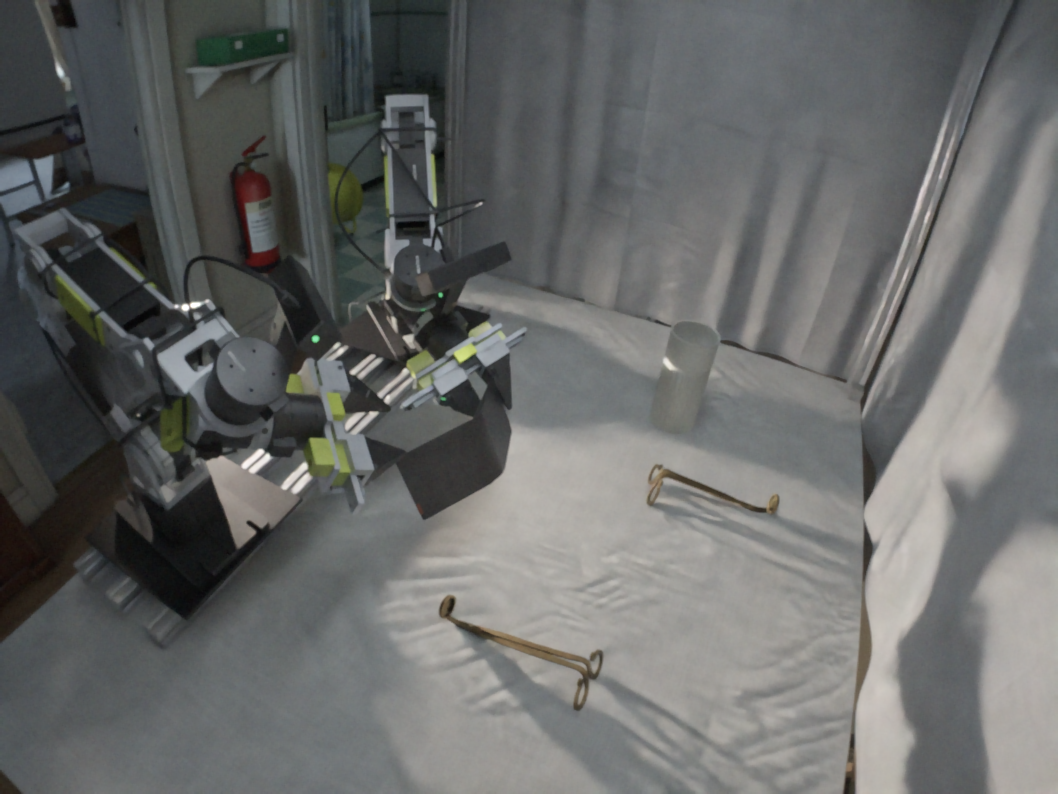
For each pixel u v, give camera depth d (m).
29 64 2.973
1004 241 0.572
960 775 0.376
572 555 0.779
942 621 0.491
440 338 0.764
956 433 0.609
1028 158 0.536
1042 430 0.429
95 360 0.565
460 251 1.390
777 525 0.838
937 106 0.803
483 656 0.654
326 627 0.665
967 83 0.732
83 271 0.492
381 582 0.723
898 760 0.471
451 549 0.774
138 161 2.580
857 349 1.119
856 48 0.817
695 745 0.576
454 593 0.720
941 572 0.556
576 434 0.973
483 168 1.260
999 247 0.584
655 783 0.542
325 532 0.778
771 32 0.863
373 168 4.106
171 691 0.569
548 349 1.167
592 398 1.052
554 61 1.061
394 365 1.091
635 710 0.609
